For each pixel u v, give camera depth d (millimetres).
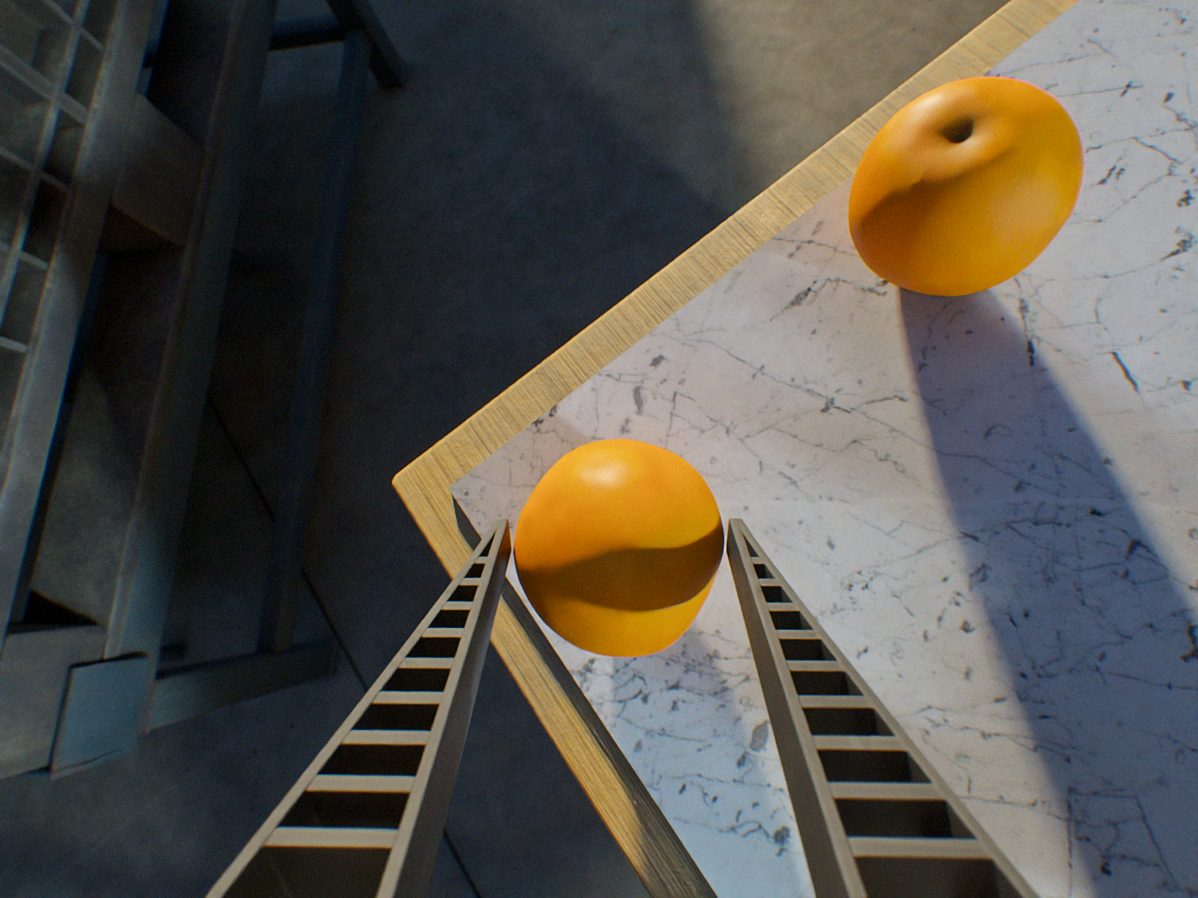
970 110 176
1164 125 229
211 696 818
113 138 685
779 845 196
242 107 890
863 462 219
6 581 572
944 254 186
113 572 688
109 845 1093
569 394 245
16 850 1121
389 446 1184
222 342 1312
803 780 108
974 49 253
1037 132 168
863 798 100
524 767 1003
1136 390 209
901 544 210
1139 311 215
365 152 1367
